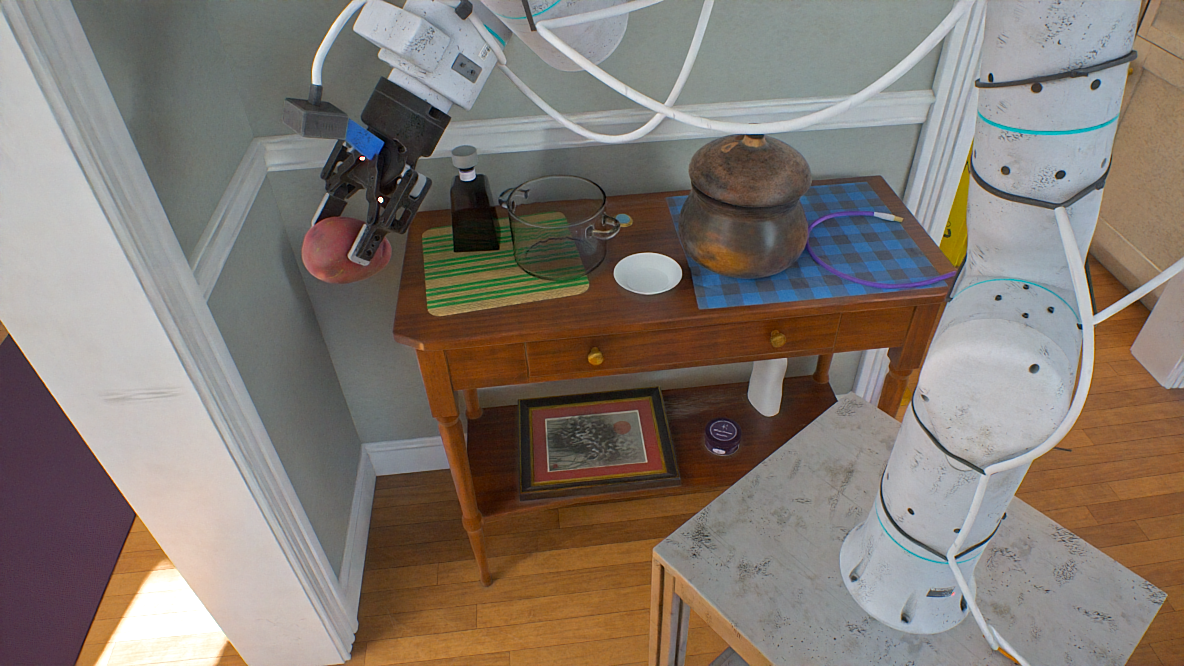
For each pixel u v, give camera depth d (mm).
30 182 785
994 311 629
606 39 671
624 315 1155
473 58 684
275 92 1252
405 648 1541
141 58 930
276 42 1200
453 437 1310
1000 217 620
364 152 695
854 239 1299
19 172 776
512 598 1624
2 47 695
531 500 1526
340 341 1613
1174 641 1506
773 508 984
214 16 1162
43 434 2005
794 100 1364
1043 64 536
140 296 894
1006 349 593
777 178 1092
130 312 907
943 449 684
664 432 1624
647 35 1266
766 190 1086
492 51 697
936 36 450
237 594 1317
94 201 808
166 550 1214
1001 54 557
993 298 645
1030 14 524
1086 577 894
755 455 1603
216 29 1171
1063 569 903
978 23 1309
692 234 1175
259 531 1209
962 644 836
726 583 903
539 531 1754
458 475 1381
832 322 1241
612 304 1177
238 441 1103
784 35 1293
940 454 699
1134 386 2066
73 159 775
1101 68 523
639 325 1147
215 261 1080
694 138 1402
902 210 1369
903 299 1178
